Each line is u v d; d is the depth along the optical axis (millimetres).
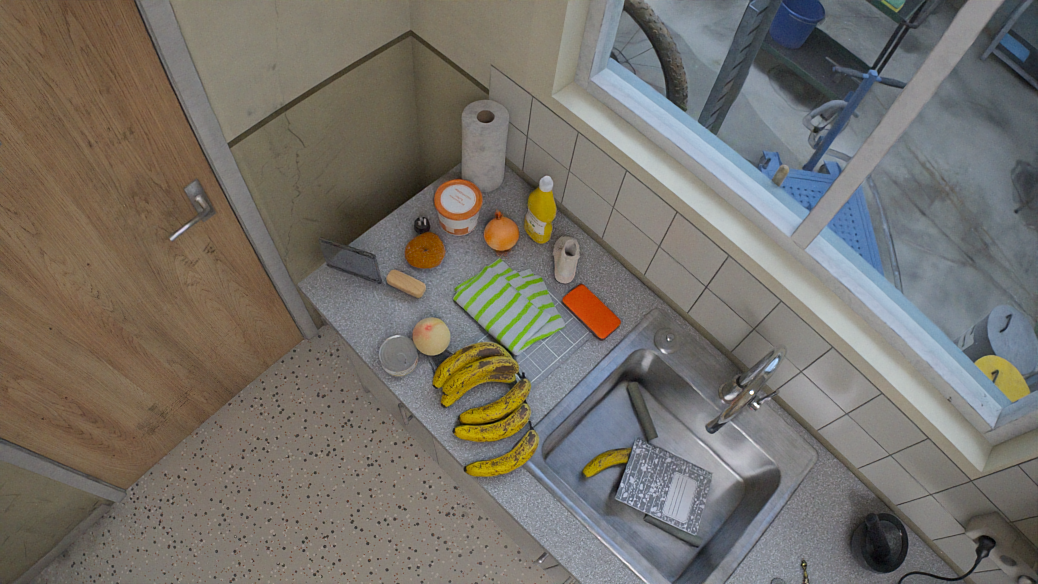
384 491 2136
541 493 1307
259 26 1219
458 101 1670
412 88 1798
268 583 1942
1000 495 1031
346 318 1445
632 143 1319
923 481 1200
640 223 1419
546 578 2053
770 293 1234
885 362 1140
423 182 2215
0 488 1420
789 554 1283
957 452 1074
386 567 2018
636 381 1617
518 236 1528
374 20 1476
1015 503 1008
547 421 1377
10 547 1607
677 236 1348
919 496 1238
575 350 1459
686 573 1383
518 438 1357
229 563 1954
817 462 1386
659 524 1436
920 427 1122
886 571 1200
